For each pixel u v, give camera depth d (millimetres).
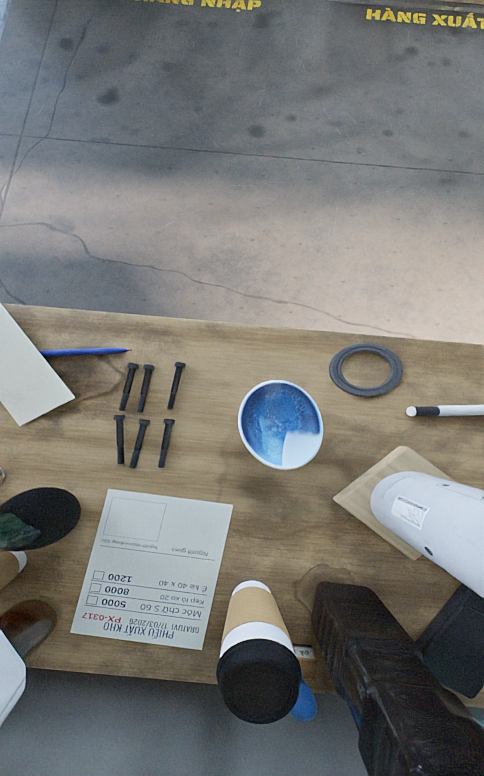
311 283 1163
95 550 306
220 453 320
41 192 1200
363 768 319
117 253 1172
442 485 241
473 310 1155
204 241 1180
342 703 392
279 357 332
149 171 1214
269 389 295
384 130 1241
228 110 1248
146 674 295
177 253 1174
